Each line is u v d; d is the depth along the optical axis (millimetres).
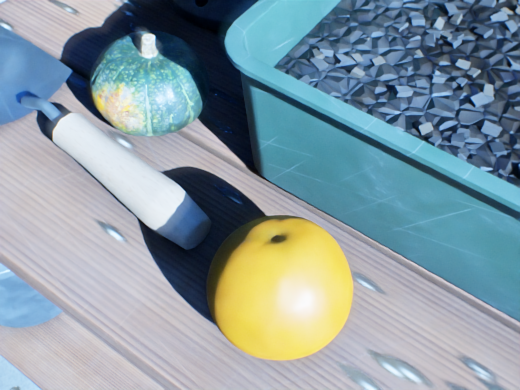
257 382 316
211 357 323
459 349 329
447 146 329
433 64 367
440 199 298
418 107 348
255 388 314
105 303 339
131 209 357
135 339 328
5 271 862
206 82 400
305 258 281
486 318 340
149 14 484
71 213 373
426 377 319
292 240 288
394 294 347
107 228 367
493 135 337
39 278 348
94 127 382
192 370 319
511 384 318
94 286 345
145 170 358
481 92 352
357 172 322
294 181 367
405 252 351
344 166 325
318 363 322
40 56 437
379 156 302
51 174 390
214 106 428
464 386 317
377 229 351
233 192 385
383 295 346
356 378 318
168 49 390
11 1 489
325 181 347
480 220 292
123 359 1010
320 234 295
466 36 385
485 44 380
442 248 326
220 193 385
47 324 1043
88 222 370
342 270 292
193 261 356
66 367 1000
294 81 300
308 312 278
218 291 290
